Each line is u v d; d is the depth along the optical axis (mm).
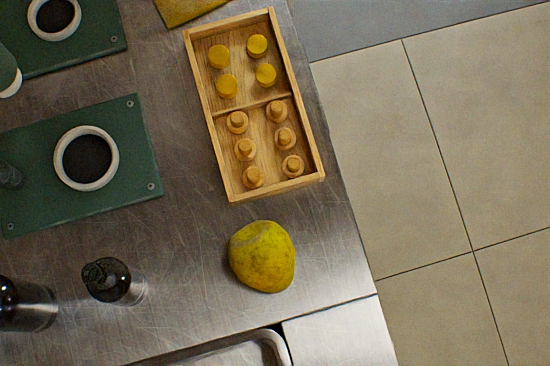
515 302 1870
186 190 1015
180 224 1006
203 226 1005
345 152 1949
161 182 1006
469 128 1960
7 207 998
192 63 1013
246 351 1084
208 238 1002
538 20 2020
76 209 996
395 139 1955
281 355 971
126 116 1021
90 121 1020
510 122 1963
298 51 1052
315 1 2033
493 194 1925
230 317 981
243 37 1049
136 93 1028
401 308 1870
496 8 2027
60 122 1020
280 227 942
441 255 1895
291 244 946
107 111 1023
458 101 1975
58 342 976
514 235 1903
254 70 1039
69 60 1038
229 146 1018
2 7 1056
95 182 988
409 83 1985
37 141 1015
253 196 978
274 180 1008
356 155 1948
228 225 1005
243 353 1083
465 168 1939
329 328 977
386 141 1954
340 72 1992
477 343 1850
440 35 2012
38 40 1045
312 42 2010
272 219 1006
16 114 1038
